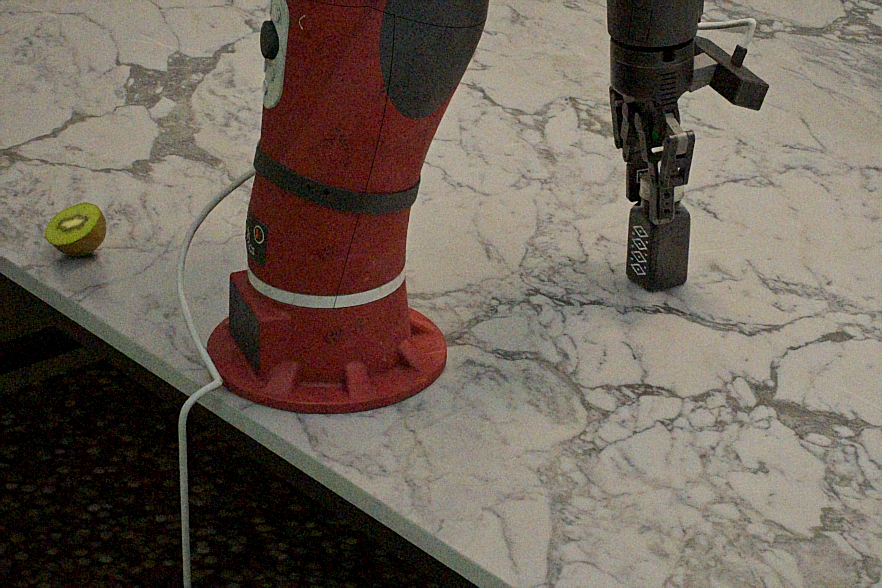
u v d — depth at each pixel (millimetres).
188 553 2172
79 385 3637
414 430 2087
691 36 2210
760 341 2243
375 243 2088
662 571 1903
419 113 2036
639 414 2119
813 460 2057
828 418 2120
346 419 2101
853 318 2288
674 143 2210
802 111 2727
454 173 2558
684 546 1935
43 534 3276
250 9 2972
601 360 2204
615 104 2312
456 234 2429
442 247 2402
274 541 3273
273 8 2037
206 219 2447
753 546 1938
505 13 2979
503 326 2258
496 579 1893
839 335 2257
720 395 2152
